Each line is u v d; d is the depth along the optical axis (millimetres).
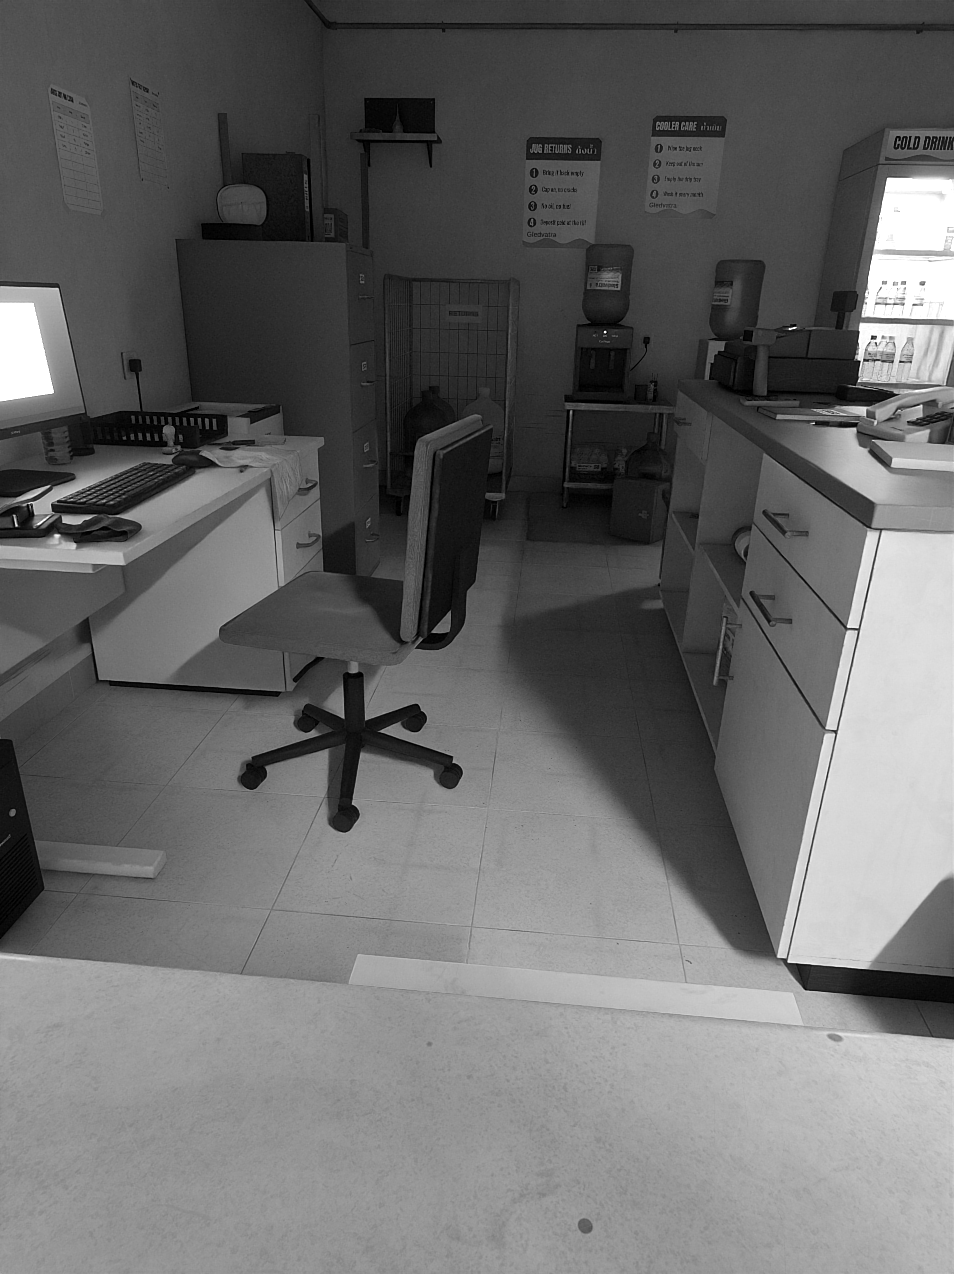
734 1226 310
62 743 2219
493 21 4386
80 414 2013
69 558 1410
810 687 1344
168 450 2235
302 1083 362
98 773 2086
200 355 3058
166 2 2762
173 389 2977
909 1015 1435
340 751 2218
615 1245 303
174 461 2091
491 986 440
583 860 1811
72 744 2216
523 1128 345
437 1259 297
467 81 4500
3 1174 321
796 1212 316
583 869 1782
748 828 1671
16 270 2080
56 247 2239
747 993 441
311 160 3238
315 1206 313
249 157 3356
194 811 1944
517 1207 315
